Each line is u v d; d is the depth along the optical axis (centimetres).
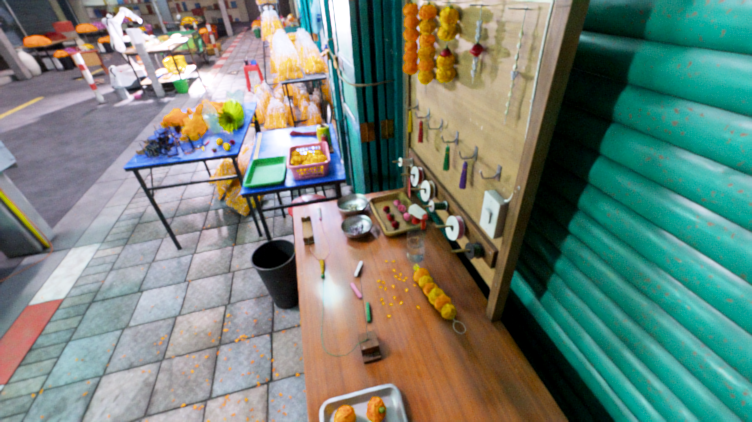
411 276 118.0
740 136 46.9
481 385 85.5
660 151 58.1
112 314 205.4
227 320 197.0
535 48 61.7
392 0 148.8
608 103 65.7
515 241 81.0
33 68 861.8
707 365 57.3
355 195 157.7
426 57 103.4
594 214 74.6
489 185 87.8
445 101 104.2
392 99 177.0
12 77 827.9
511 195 77.6
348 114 208.9
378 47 160.2
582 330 87.1
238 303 207.2
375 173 200.8
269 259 199.0
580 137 74.3
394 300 109.5
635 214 66.1
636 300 68.6
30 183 358.6
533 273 103.9
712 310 55.7
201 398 160.2
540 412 79.6
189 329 193.2
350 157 244.3
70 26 1043.1
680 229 57.1
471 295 109.6
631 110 61.4
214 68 832.9
